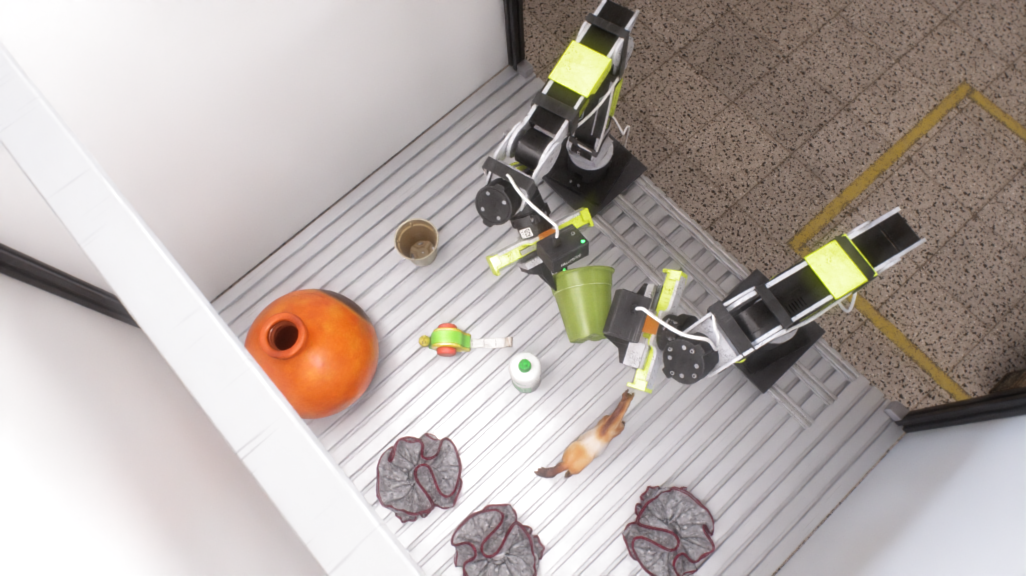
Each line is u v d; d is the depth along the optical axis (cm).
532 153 97.3
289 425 36.2
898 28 259.3
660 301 98.7
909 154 243.4
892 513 105.9
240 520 100.7
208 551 85.4
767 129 248.3
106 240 39.8
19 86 43.2
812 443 131.2
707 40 260.5
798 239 235.2
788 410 131.3
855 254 89.1
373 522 34.6
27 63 78.5
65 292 106.2
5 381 75.1
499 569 123.2
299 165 129.7
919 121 247.1
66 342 95.8
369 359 122.5
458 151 151.3
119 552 69.4
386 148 147.2
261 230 136.7
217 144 110.0
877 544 101.2
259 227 135.4
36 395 78.4
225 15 92.8
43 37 77.6
